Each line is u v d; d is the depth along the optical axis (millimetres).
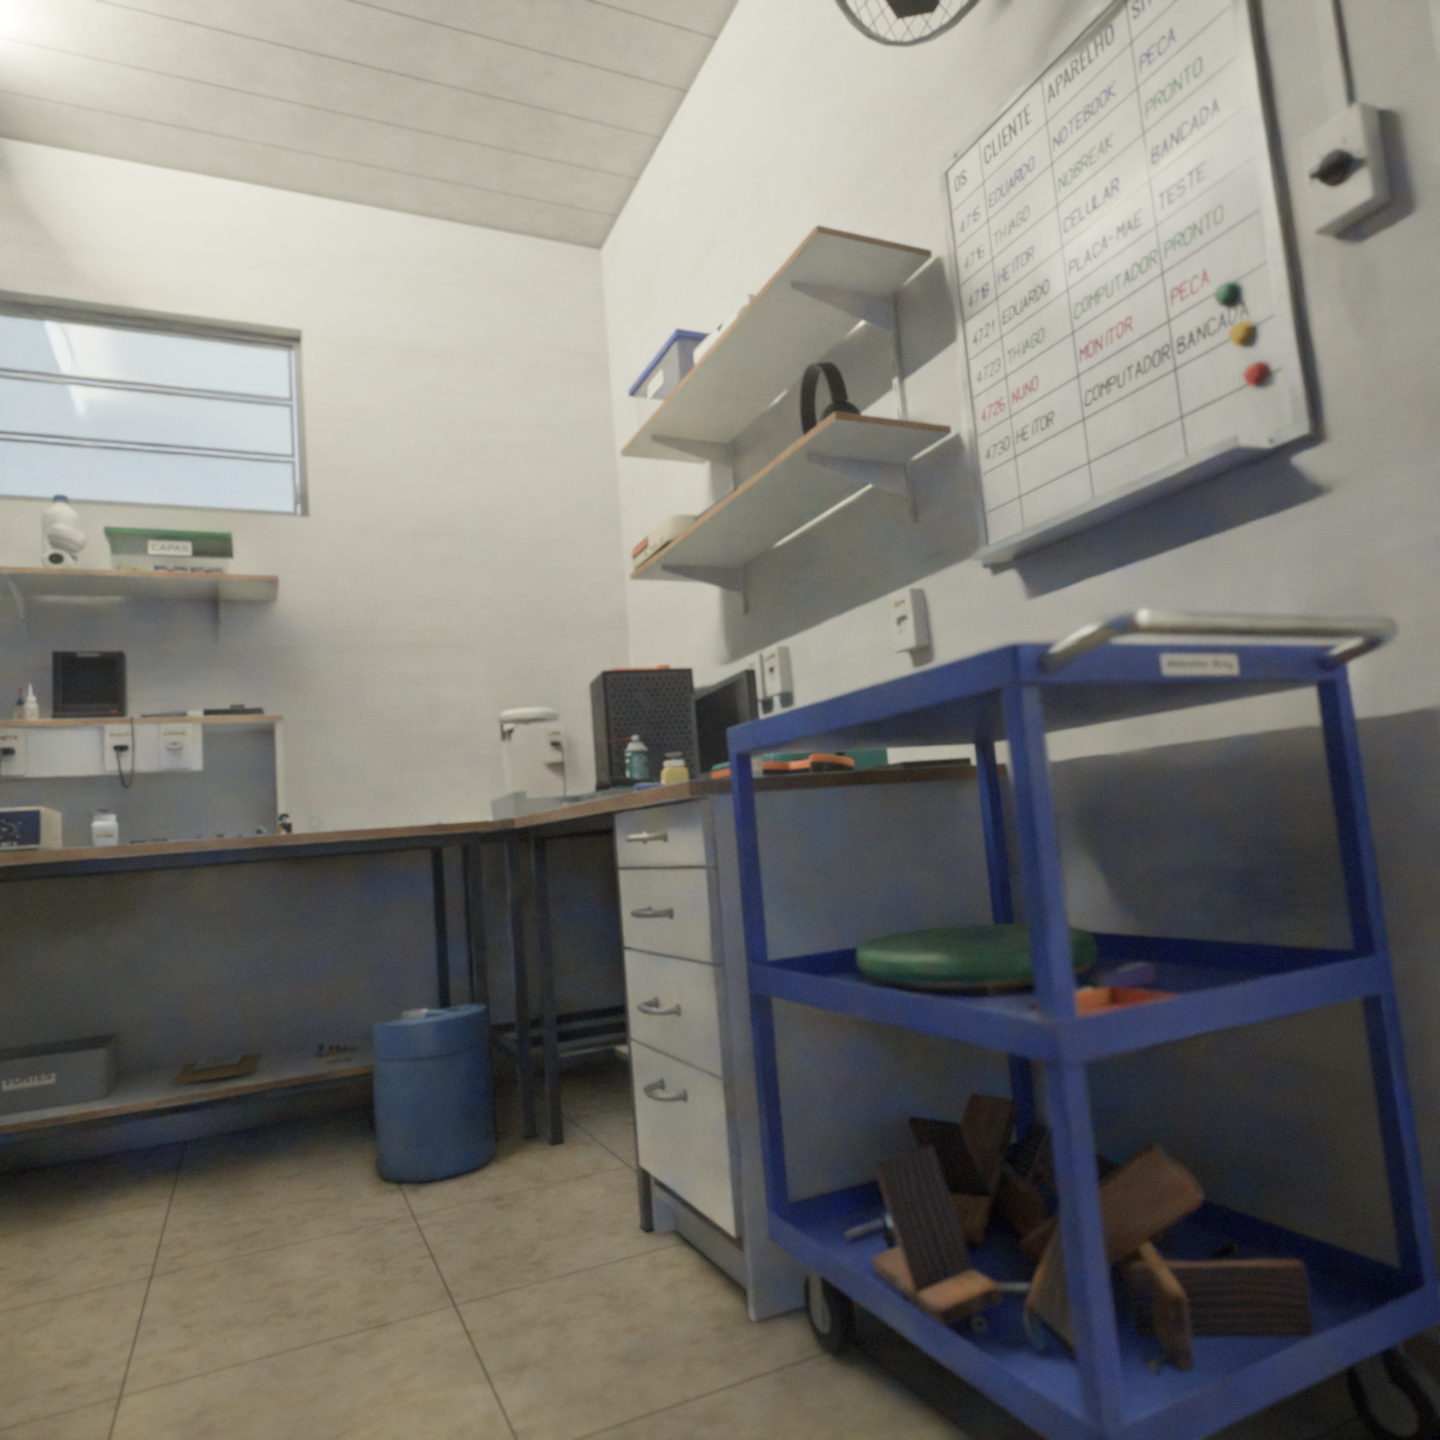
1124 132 1436
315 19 2481
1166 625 863
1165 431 1388
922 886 1640
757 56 2452
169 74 2614
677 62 2714
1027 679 906
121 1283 1744
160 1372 1418
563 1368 1338
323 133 2869
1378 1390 1035
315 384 3063
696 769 2761
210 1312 1599
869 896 1594
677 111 2898
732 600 2671
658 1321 1447
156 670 2780
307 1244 1854
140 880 2699
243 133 2844
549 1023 2374
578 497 3385
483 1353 1396
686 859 1546
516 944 2463
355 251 3168
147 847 2155
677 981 1595
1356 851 1082
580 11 2522
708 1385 1268
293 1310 1581
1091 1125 1569
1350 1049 1192
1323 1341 958
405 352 3195
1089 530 1535
